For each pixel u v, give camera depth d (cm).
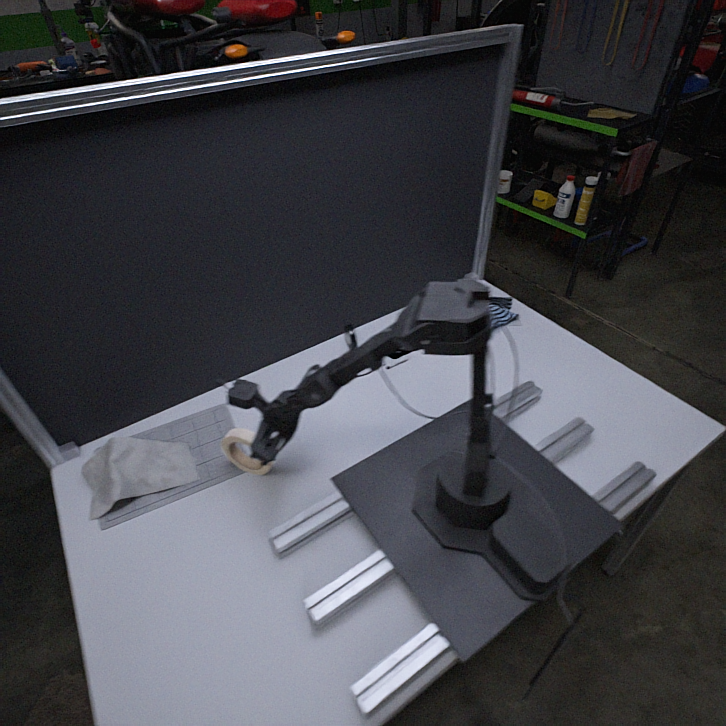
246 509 92.4
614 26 220.1
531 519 78.2
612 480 90.1
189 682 70.9
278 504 93.0
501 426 100.1
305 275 114.8
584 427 100.0
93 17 372.3
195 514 91.9
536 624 141.0
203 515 91.7
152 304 96.9
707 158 378.8
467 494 78.9
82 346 93.5
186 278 98.0
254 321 113.7
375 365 67.1
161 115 79.7
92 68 359.2
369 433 105.7
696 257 295.6
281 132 92.6
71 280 85.8
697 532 160.9
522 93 241.5
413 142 111.3
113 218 84.1
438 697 128.2
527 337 129.3
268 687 70.1
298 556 85.0
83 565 85.0
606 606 144.1
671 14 200.8
